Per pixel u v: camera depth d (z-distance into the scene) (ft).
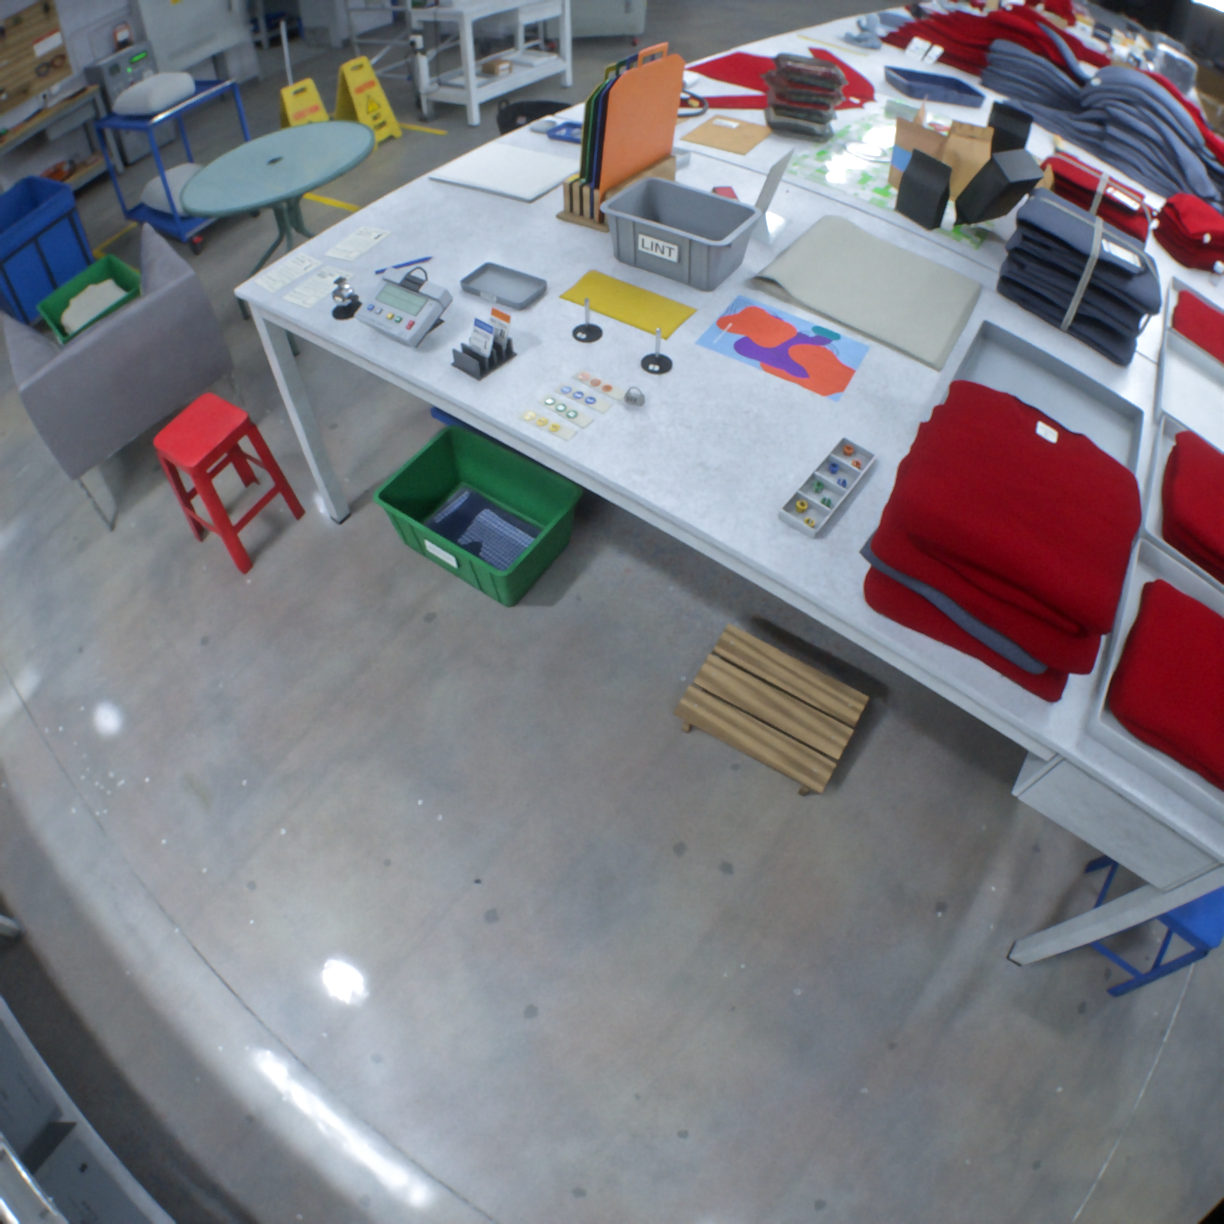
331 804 6.053
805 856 5.804
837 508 3.878
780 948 5.395
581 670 6.759
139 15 12.283
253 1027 4.946
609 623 7.020
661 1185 4.354
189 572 7.379
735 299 4.963
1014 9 11.351
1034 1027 4.817
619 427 4.254
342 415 8.601
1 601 7.194
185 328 6.858
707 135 6.645
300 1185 4.214
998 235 5.800
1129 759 3.051
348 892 5.639
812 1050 4.919
